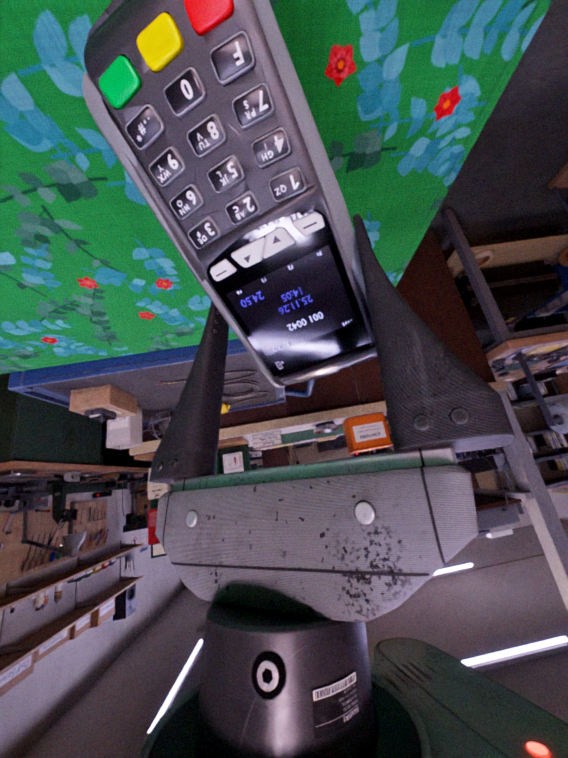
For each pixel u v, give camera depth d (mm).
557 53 906
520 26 198
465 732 75
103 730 2156
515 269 1516
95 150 222
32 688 2195
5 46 167
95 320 419
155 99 103
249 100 101
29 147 213
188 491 114
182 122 107
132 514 3575
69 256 308
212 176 115
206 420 136
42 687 2273
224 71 97
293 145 109
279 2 169
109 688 2650
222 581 91
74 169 232
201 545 100
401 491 74
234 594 88
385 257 400
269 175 115
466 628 2557
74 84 186
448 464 77
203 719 69
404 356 90
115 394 669
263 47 94
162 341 507
